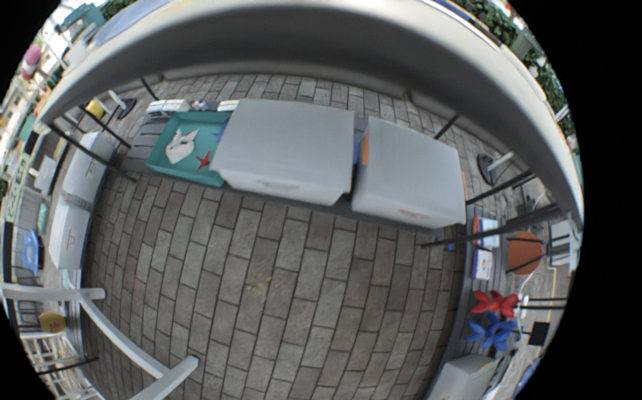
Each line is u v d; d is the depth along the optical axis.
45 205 0.896
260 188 0.585
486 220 0.489
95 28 0.180
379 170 0.454
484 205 0.673
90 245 0.746
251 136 0.502
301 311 0.626
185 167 0.691
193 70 1.008
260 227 0.729
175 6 0.073
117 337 0.400
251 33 0.062
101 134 1.041
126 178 0.778
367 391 0.480
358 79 0.876
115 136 0.732
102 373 0.459
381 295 0.618
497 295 0.372
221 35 0.063
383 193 0.437
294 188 0.520
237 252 0.705
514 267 0.443
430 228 0.550
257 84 0.976
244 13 0.051
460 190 0.423
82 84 0.080
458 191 0.418
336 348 0.569
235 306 0.642
